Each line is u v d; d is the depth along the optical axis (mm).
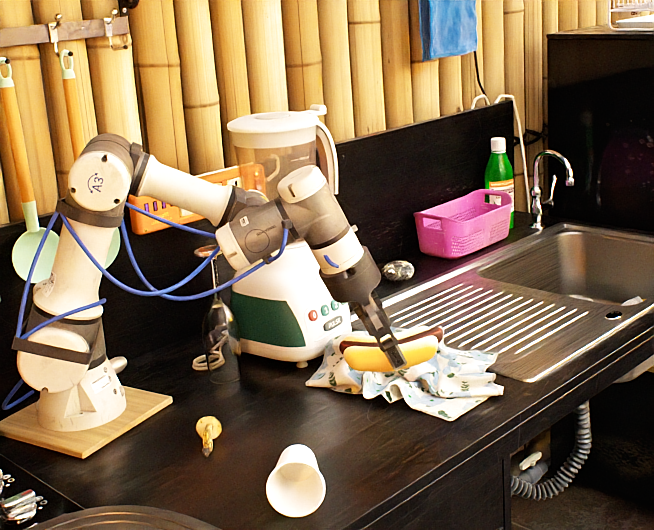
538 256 2162
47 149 1515
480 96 2278
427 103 2179
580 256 2225
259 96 1831
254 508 1155
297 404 1424
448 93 2243
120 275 1593
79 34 1507
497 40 2340
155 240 1635
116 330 1602
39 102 1493
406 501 1186
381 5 2055
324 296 1573
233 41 1752
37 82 1487
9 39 1425
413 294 1874
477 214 2250
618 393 2380
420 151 2121
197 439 1336
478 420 1339
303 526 1111
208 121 1730
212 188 1329
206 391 1488
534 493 2122
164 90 1652
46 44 1504
